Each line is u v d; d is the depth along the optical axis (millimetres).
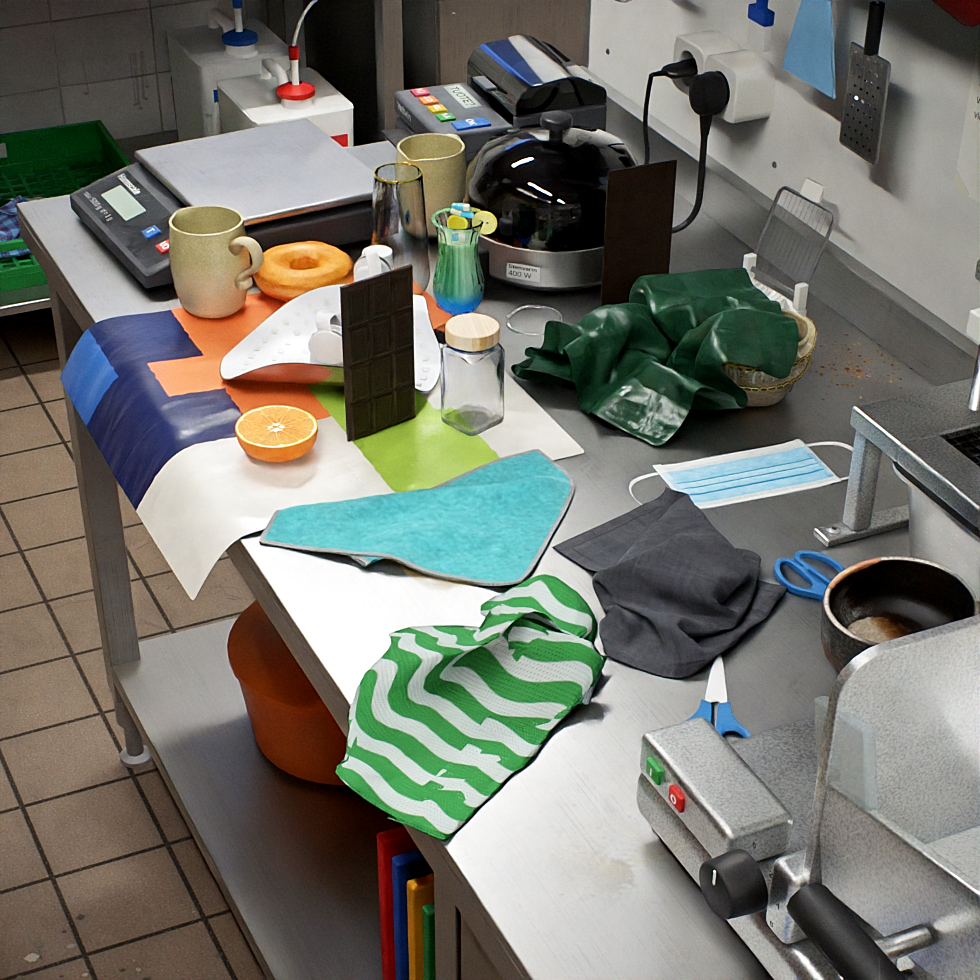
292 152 2169
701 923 1291
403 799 1381
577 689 1467
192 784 2389
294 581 1606
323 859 2283
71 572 3080
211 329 1960
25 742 2741
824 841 1138
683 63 2095
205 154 2163
